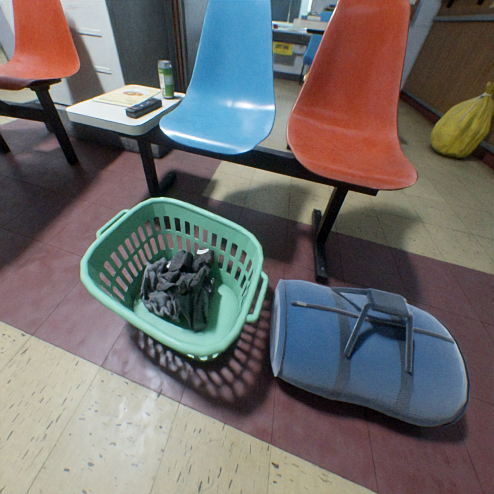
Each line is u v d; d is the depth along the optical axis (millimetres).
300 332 545
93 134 1607
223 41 867
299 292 621
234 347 716
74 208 1126
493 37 2086
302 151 661
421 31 3182
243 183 1421
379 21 724
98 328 724
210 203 1245
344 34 758
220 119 902
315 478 524
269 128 800
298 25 1474
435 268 1031
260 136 719
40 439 534
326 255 1035
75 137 1681
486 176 1788
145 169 1087
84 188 1251
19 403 577
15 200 1133
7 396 585
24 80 974
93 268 611
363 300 633
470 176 1764
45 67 1219
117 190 1262
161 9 1579
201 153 936
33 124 1802
